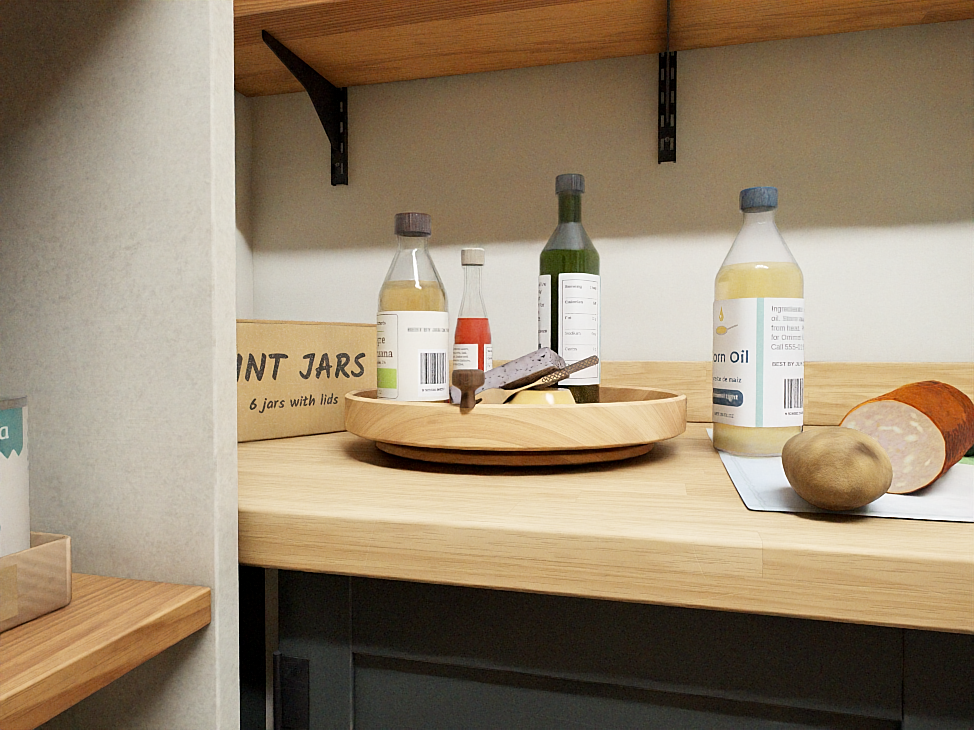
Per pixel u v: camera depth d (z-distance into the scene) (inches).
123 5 15.97
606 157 37.67
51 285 16.71
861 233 34.48
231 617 16.22
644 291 37.31
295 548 16.65
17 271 16.97
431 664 16.99
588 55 36.50
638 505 17.09
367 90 41.24
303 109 42.38
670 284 36.95
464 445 20.63
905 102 33.83
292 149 42.65
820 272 35.02
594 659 15.74
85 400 16.53
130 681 16.39
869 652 14.24
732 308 24.36
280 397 29.52
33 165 16.77
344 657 17.39
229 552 16.13
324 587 17.48
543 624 16.03
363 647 17.25
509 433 20.38
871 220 34.35
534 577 15.12
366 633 17.22
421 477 20.81
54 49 16.52
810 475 15.47
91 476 16.54
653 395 28.97
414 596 16.86
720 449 26.17
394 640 17.02
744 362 23.97
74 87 16.39
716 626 15.02
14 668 11.67
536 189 38.72
